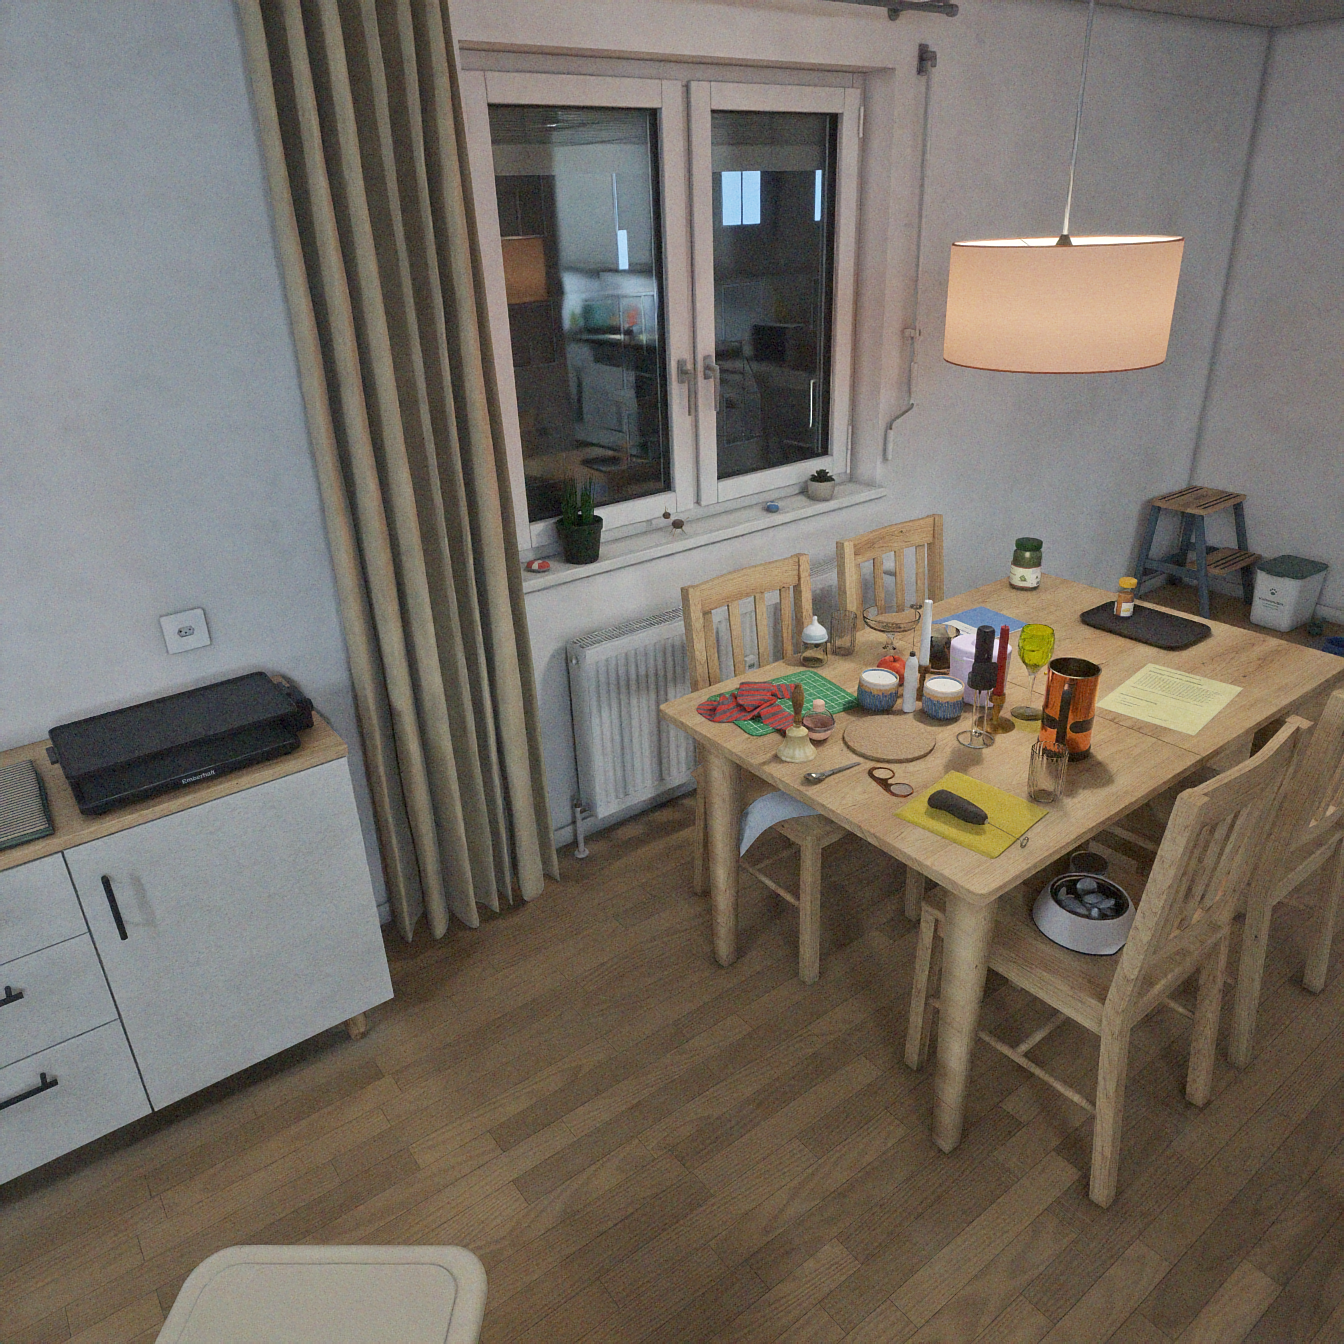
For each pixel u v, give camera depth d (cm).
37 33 175.0
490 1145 209.7
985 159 326.2
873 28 282.7
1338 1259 181.3
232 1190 202.1
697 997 246.8
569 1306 178.3
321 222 190.3
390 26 190.4
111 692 216.3
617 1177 201.8
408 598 227.8
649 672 291.2
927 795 190.1
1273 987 243.2
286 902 207.4
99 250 190.2
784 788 197.4
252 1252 133.4
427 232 203.1
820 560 338.9
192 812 189.5
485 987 252.6
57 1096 191.0
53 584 203.2
